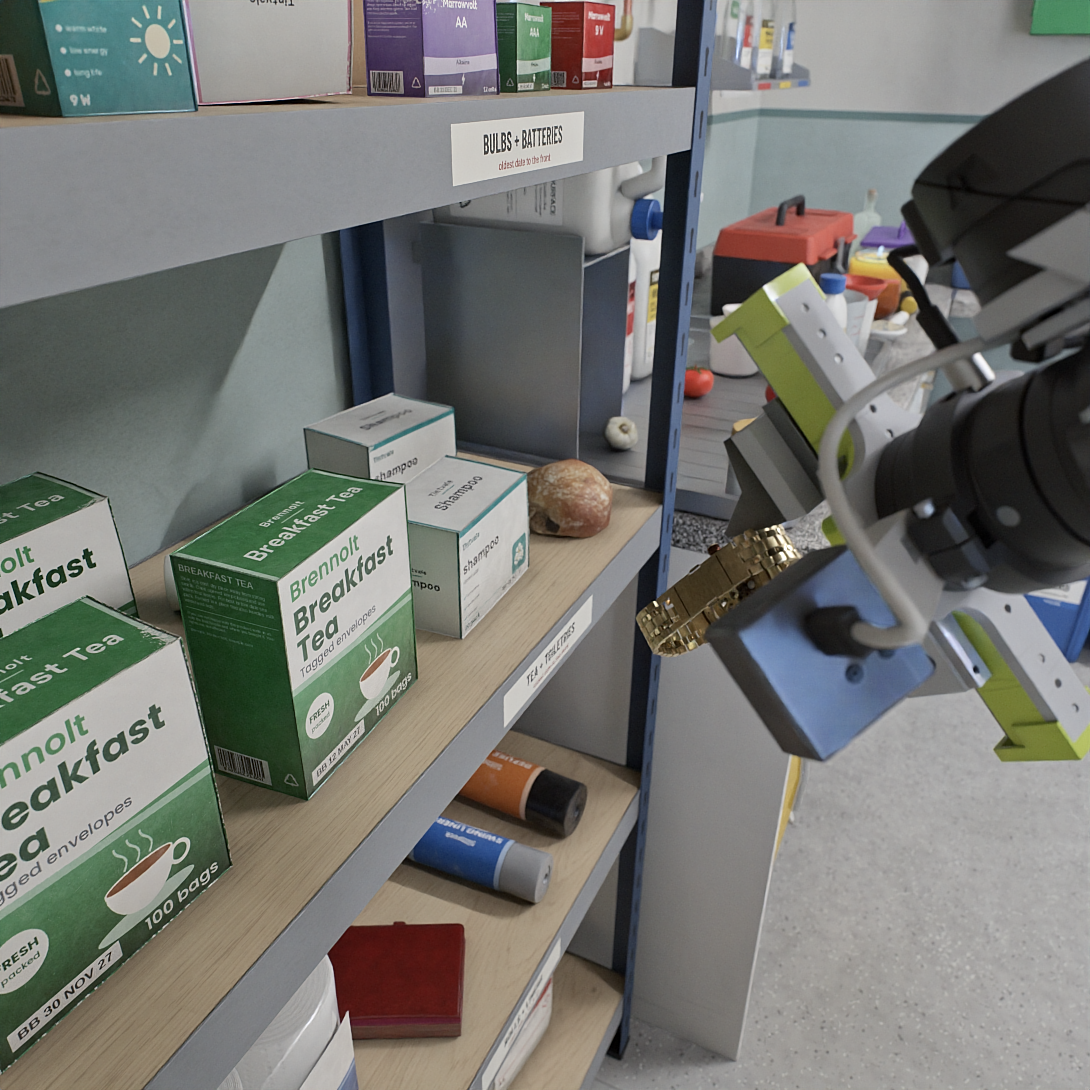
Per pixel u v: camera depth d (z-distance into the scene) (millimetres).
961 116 2314
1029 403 243
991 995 1530
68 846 430
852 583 239
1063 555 250
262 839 558
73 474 798
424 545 726
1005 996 1529
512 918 992
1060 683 305
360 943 930
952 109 2316
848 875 1753
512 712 723
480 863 1005
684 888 1316
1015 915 1675
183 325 872
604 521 914
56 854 425
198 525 945
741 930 1301
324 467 904
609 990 1363
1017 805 1924
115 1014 455
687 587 379
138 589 817
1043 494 241
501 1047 880
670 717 1197
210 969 478
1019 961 1589
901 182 2433
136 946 486
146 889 482
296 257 991
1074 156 209
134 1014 455
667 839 1291
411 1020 859
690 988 1400
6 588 556
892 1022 1485
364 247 1052
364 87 725
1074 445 216
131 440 846
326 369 1078
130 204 313
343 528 570
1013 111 213
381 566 618
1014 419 245
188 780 490
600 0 1510
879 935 1633
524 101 537
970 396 267
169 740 471
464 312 1127
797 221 1933
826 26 2361
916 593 257
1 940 410
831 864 1776
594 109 624
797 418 318
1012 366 2499
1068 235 207
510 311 1099
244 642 542
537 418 1144
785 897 1705
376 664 637
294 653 541
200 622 549
